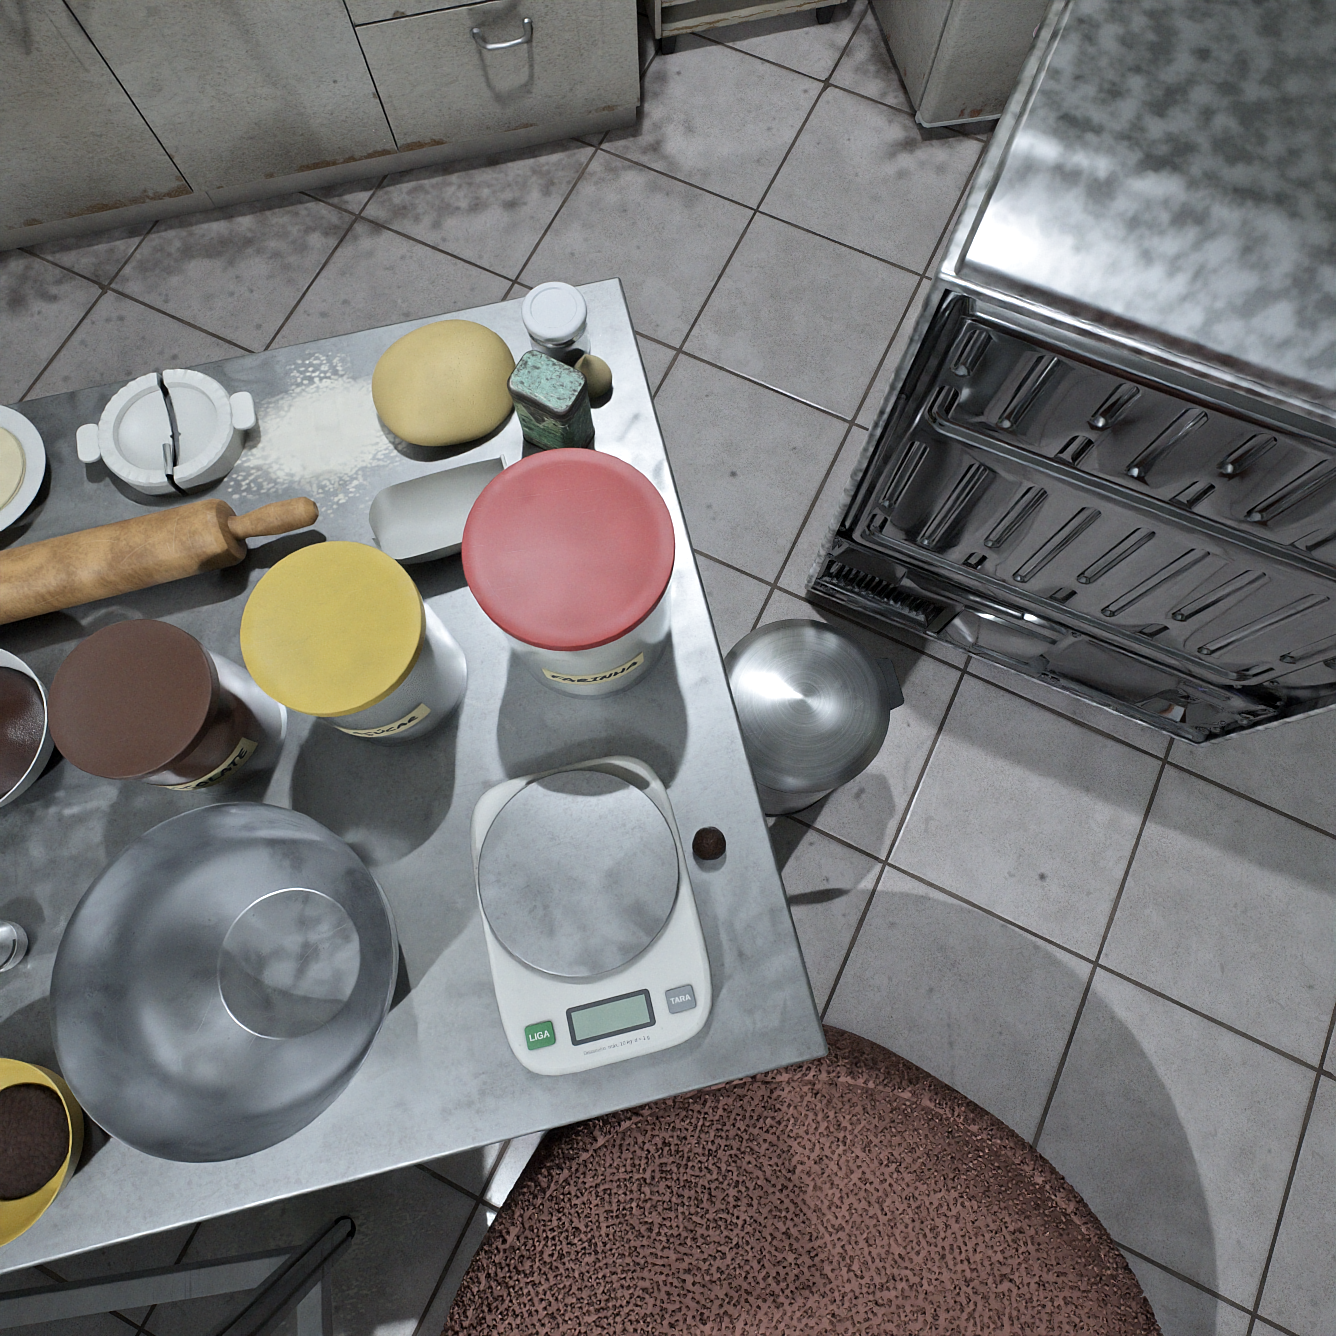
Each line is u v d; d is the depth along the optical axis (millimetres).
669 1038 626
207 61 1527
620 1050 624
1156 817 1537
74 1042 563
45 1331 1342
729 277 1830
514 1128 633
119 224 1860
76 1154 602
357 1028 629
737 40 1995
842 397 1756
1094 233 736
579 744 705
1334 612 1026
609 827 655
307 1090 606
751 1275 1014
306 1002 653
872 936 1487
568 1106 636
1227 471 889
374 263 1843
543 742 706
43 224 1818
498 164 1908
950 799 1547
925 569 1380
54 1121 621
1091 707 1589
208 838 628
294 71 1580
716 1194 1038
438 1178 1394
